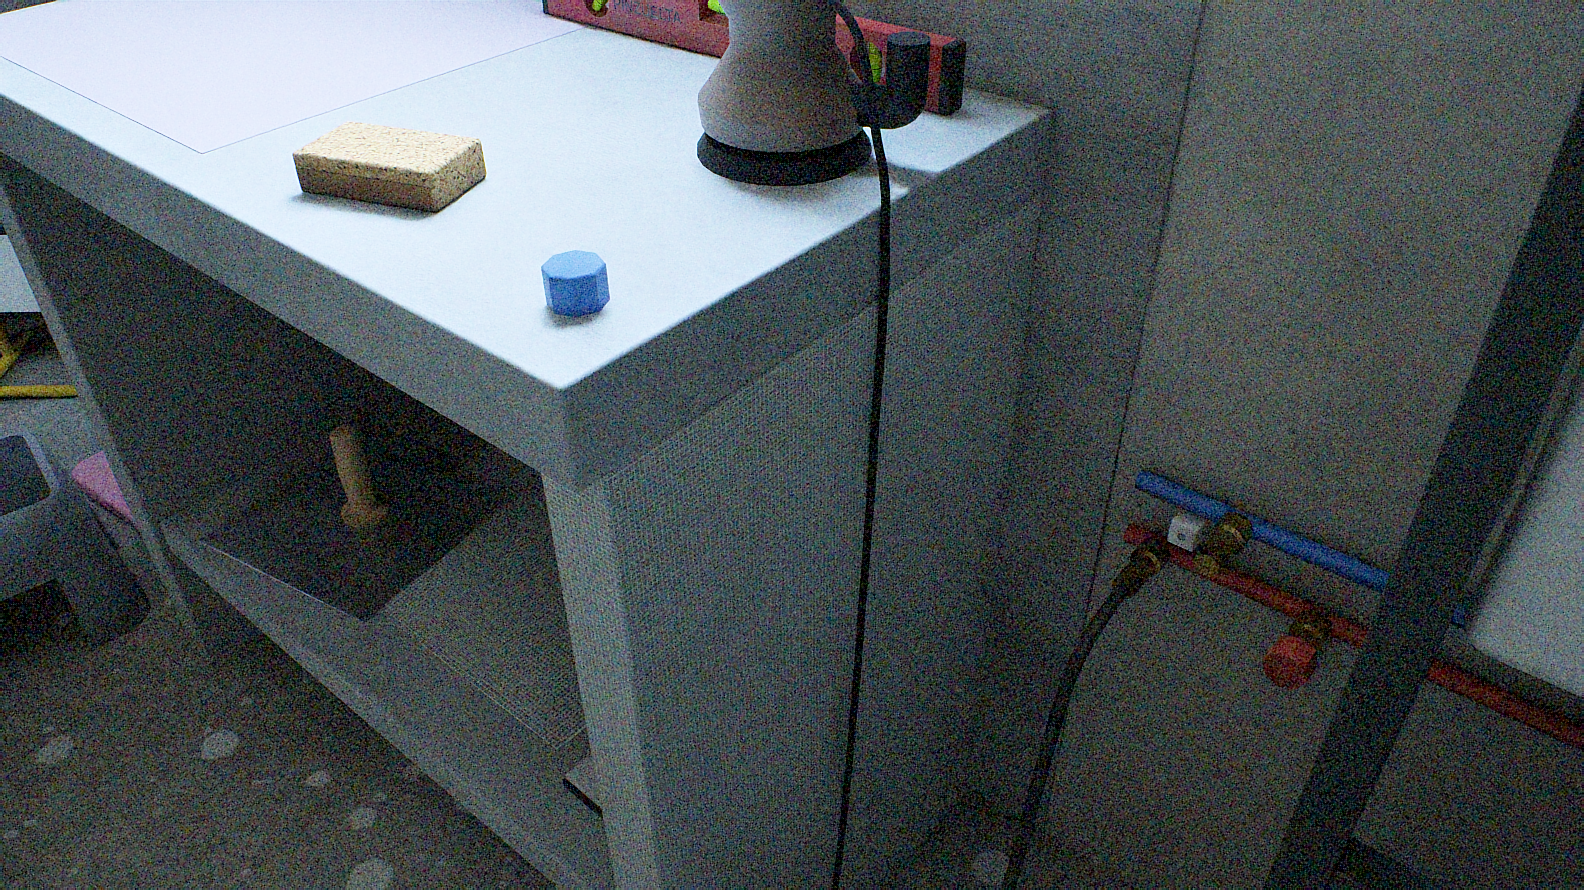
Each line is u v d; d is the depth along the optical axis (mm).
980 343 950
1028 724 1265
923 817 1301
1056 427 1044
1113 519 1059
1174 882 1241
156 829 1357
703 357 670
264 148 846
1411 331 804
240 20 1102
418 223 742
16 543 1485
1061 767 1273
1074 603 1133
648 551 700
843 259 745
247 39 1053
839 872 1075
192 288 1345
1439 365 802
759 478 766
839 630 948
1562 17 661
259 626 1334
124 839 1346
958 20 913
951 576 1092
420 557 1361
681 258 700
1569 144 542
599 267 641
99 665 1567
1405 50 723
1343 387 856
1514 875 957
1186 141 845
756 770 927
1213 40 798
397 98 926
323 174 765
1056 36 866
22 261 1230
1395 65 731
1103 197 905
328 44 1037
